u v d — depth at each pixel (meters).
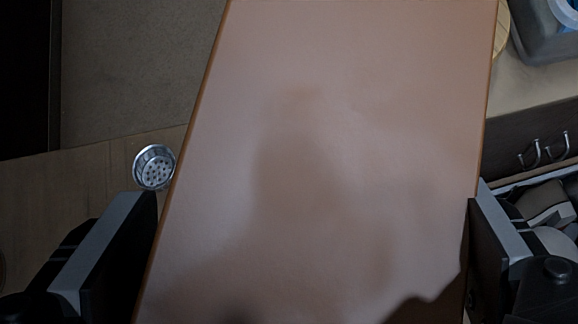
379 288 0.107
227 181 0.104
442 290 0.111
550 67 1.017
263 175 0.106
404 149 0.117
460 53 0.129
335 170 0.111
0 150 1.069
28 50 1.279
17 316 0.069
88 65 1.504
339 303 0.104
